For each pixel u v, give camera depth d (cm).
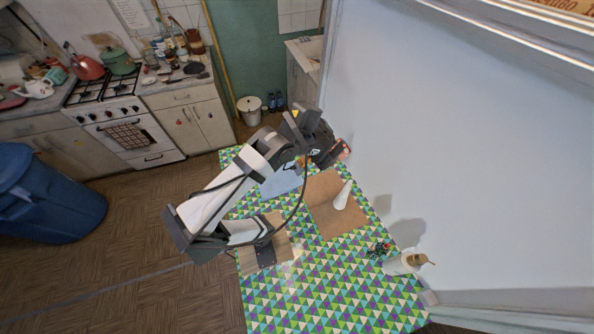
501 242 37.6
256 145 36.9
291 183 85.6
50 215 135.4
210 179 192.4
